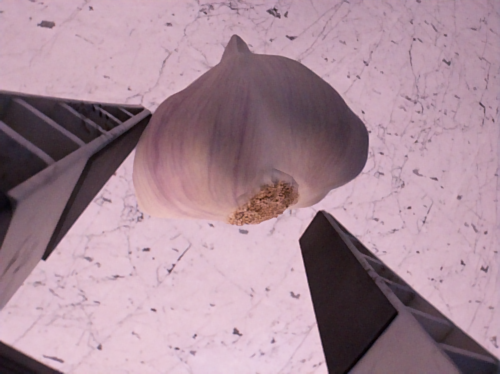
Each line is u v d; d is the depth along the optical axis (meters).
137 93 0.260
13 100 0.055
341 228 0.119
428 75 0.389
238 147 0.096
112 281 0.206
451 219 0.331
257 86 0.104
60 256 0.198
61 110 0.069
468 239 0.331
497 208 0.361
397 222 0.307
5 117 0.055
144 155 0.096
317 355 0.237
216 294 0.229
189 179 0.091
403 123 0.350
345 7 0.375
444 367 0.051
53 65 0.240
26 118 0.056
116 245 0.216
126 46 0.269
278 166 0.103
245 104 0.101
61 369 0.171
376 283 0.081
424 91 0.377
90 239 0.211
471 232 0.335
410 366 0.057
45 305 0.183
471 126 0.388
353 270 0.090
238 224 0.105
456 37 0.434
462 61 0.422
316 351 0.238
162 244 0.228
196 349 0.209
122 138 0.078
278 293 0.246
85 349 0.182
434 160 0.349
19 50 0.233
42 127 0.057
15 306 0.175
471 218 0.342
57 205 0.051
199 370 0.204
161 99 0.266
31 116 0.056
